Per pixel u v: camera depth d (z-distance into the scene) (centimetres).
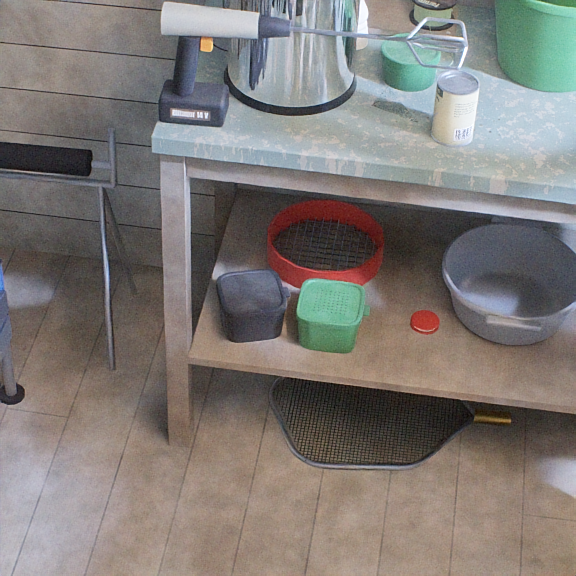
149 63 290.0
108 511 270.4
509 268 288.8
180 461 281.3
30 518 267.9
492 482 280.5
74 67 293.3
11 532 265.0
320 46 229.1
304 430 289.3
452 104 226.4
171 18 220.8
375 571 262.1
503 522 272.5
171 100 230.4
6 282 320.9
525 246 286.0
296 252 291.9
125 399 294.0
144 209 316.7
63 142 307.2
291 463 282.3
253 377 300.8
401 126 235.9
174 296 256.5
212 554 263.5
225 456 282.9
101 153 307.7
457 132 230.0
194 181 309.2
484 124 237.6
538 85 245.5
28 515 268.5
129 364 302.1
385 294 282.9
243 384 299.0
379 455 285.0
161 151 232.2
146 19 282.8
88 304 316.4
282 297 268.0
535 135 235.9
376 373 265.3
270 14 224.7
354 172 229.3
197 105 230.2
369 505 274.6
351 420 290.7
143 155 306.4
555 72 242.2
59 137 306.4
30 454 280.7
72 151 278.7
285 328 273.8
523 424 293.3
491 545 267.9
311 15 224.3
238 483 277.6
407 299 282.0
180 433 281.5
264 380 300.2
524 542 268.8
